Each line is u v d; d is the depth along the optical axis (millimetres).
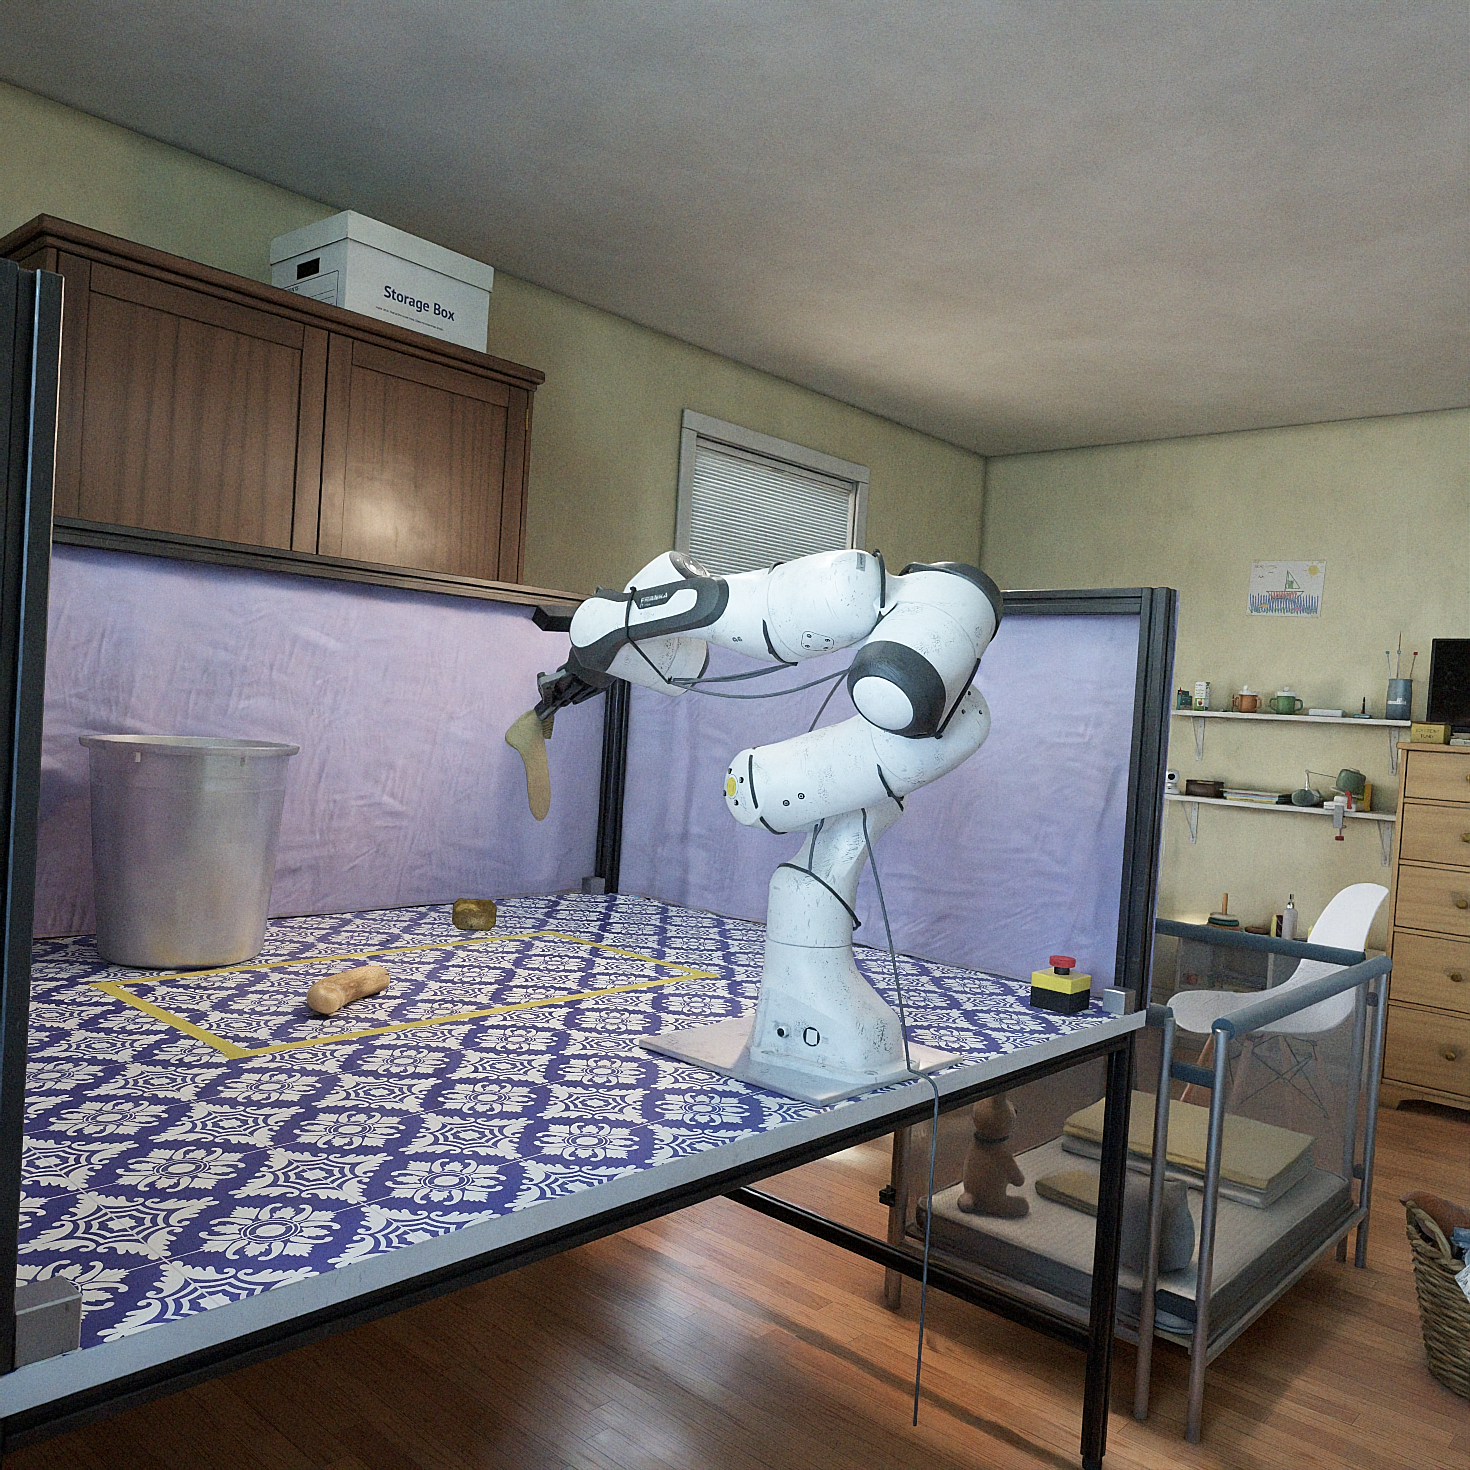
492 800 2592
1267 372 4136
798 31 2252
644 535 4127
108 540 1952
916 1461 1960
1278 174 2697
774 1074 1445
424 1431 1958
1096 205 2914
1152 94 2395
